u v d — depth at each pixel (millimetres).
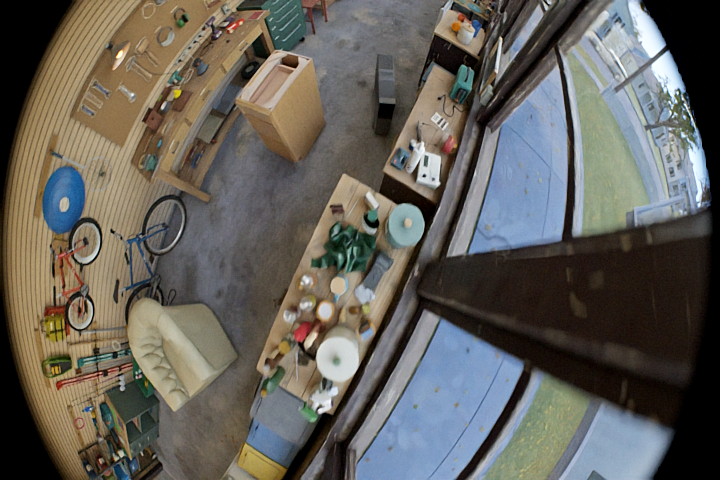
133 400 1358
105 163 790
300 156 1956
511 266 390
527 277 324
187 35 982
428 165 1104
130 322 1065
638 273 80
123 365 1379
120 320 1388
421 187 1145
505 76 753
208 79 1179
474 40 1286
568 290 209
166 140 1118
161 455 1668
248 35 1281
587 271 179
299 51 2151
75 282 655
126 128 904
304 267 1111
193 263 1944
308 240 1966
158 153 1111
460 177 1069
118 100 680
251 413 1151
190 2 743
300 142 1779
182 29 886
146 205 1524
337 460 820
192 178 1771
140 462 1123
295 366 1071
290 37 1873
